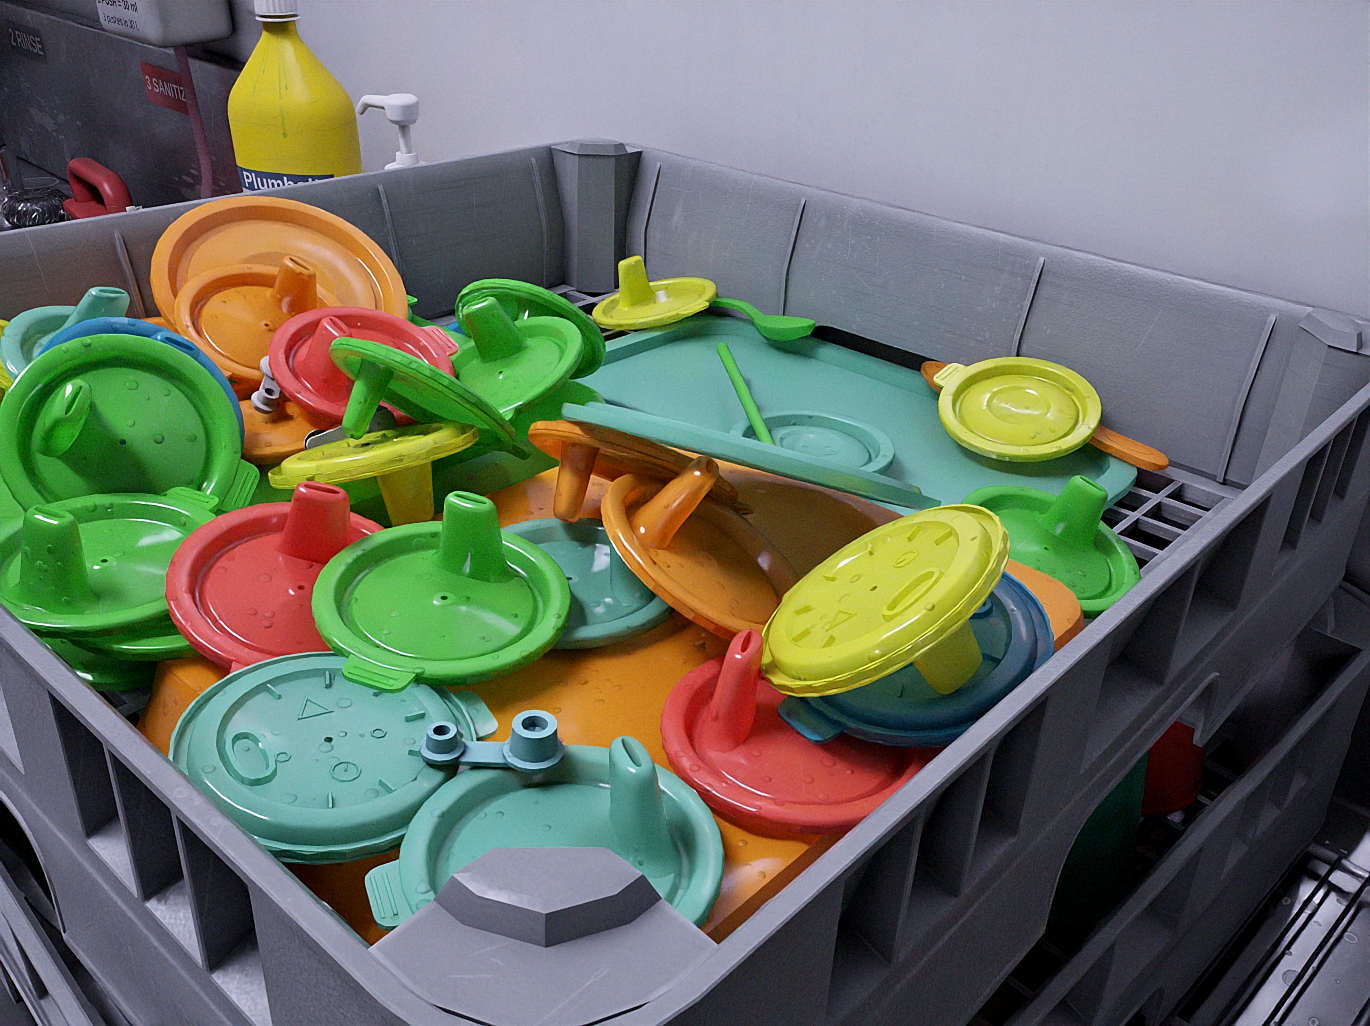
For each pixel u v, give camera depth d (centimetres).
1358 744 57.6
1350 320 49.4
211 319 51.9
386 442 44.3
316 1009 21.4
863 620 31.3
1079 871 47.1
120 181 125.1
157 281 52.8
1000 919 30.9
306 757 30.1
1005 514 49.3
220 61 114.4
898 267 65.1
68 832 29.3
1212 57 53.3
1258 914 53.1
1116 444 56.5
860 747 32.5
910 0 62.9
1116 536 49.3
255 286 54.3
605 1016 19.0
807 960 22.4
